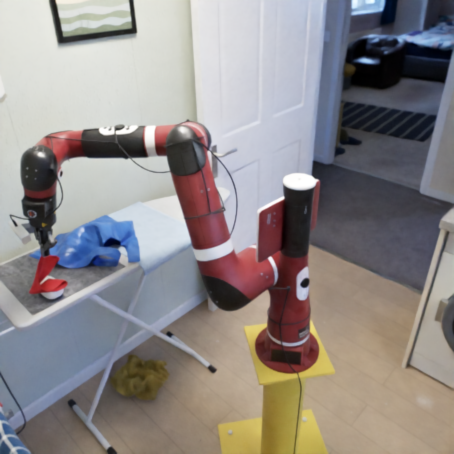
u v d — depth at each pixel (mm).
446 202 3646
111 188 1851
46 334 1873
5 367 1780
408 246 3091
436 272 1857
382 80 6862
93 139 1189
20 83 1432
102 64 1620
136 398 2041
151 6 1684
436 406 1972
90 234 1549
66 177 1677
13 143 1485
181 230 1681
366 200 3706
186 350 2167
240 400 2020
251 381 2111
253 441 1830
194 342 2339
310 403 1999
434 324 1964
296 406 1447
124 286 2114
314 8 2267
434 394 2027
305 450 1792
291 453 1593
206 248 1073
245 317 2498
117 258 1466
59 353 1964
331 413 1952
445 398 2007
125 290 2129
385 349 2269
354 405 1985
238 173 2267
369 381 2097
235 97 2037
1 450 815
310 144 2728
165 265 2280
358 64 6972
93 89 1629
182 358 2245
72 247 1505
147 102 1830
